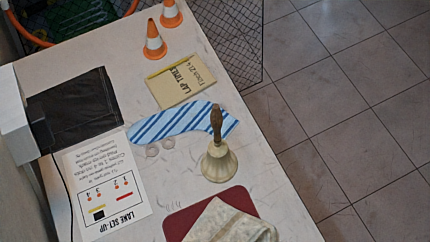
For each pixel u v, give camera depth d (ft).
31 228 3.003
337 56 8.093
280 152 7.165
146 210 3.641
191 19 4.701
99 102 4.198
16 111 3.132
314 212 6.633
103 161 3.890
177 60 4.430
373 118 7.399
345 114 7.465
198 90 4.196
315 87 7.772
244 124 4.017
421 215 6.530
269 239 3.378
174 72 4.318
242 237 3.381
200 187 3.728
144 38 4.599
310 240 3.458
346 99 7.614
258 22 8.607
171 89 4.217
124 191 3.736
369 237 6.405
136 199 3.695
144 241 3.519
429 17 8.456
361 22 8.477
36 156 3.253
